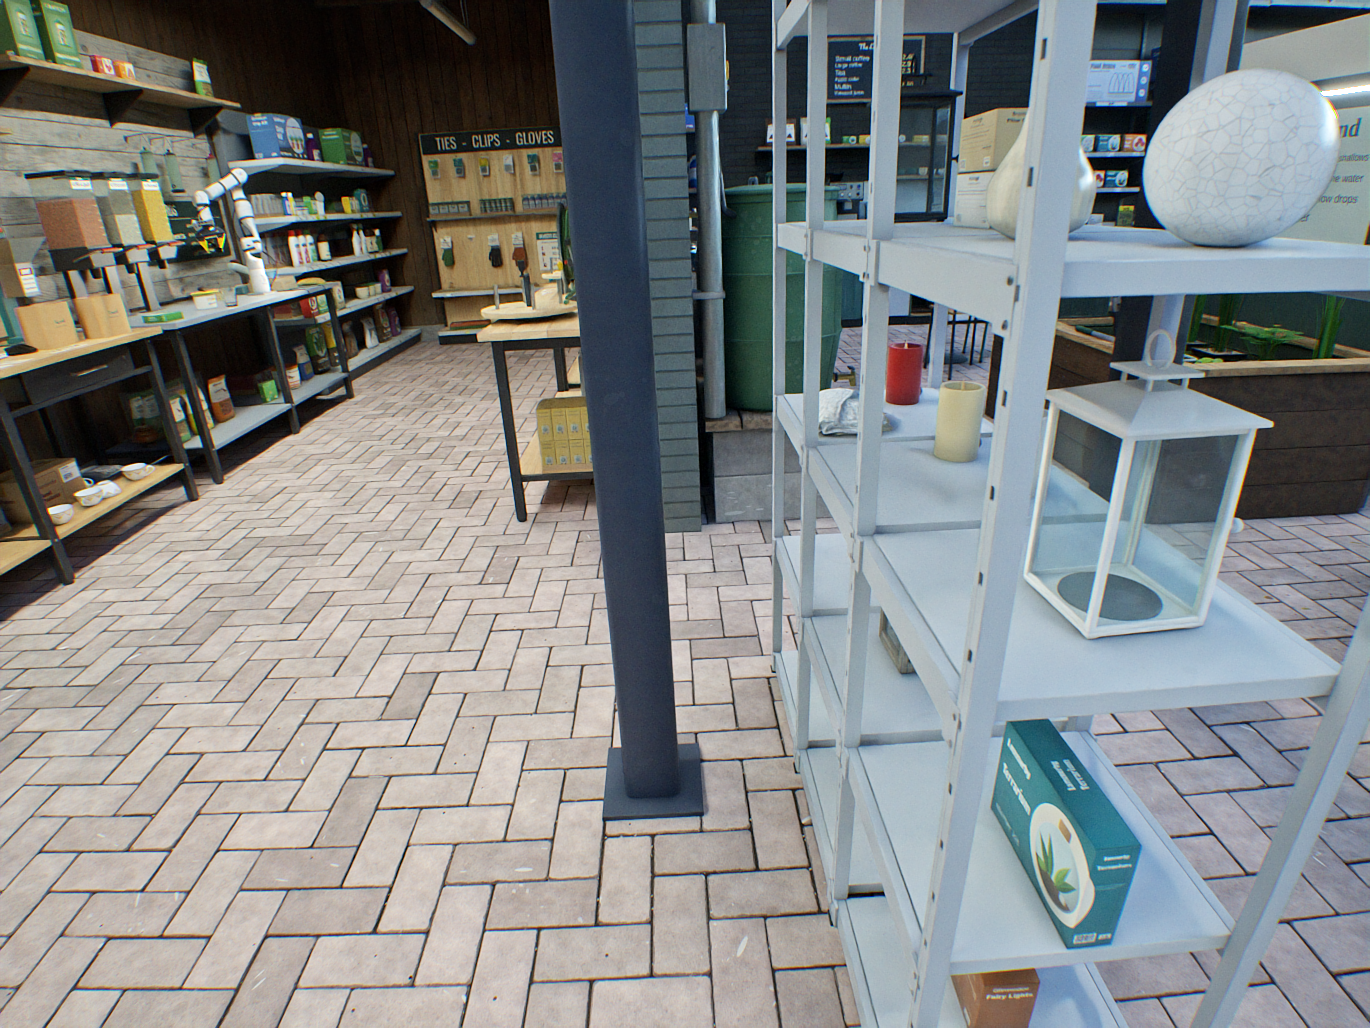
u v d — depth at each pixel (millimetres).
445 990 1207
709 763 1694
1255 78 523
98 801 1637
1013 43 6680
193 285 4496
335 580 2637
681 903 1350
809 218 1184
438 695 1978
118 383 3849
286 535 3044
